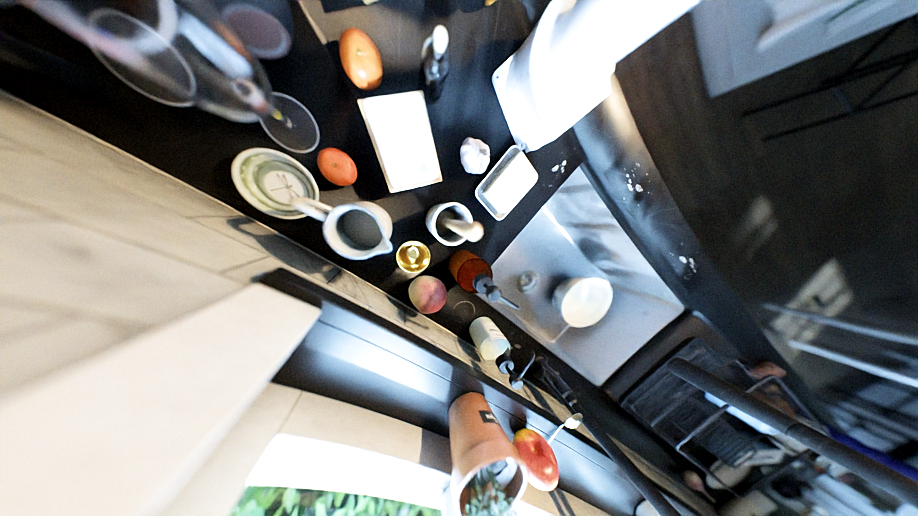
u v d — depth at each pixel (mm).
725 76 1425
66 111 284
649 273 681
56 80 277
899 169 2097
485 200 416
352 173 326
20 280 149
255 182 319
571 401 493
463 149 351
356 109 328
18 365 123
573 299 905
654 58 1352
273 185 326
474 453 270
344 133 333
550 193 453
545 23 294
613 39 241
